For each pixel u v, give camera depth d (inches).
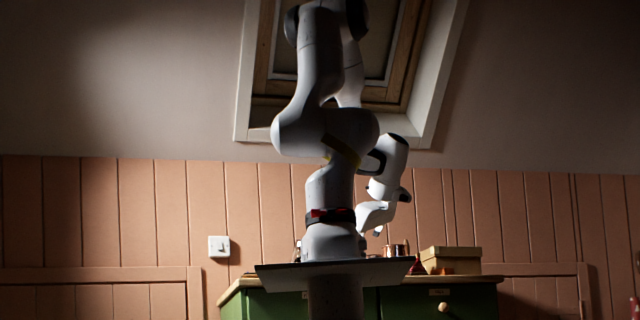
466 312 91.41
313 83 66.17
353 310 64.17
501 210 115.39
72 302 94.62
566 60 106.19
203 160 102.31
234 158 103.29
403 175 111.10
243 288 84.35
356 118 65.90
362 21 70.35
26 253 94.19
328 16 67.53
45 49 87.70
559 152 116.74
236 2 89.60
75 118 94.02
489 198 114.98
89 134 95.85
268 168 104.94
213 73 94.63
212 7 89.29
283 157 105.11
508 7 98.70
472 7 97.45
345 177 65.76
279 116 66.32
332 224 63.65
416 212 111.10
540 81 107.40
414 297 89.57
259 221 103.75
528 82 107.01
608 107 113.41
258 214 103.78
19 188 94.82
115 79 92.05
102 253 96.93
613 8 102.64
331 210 64.08
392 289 88.84
